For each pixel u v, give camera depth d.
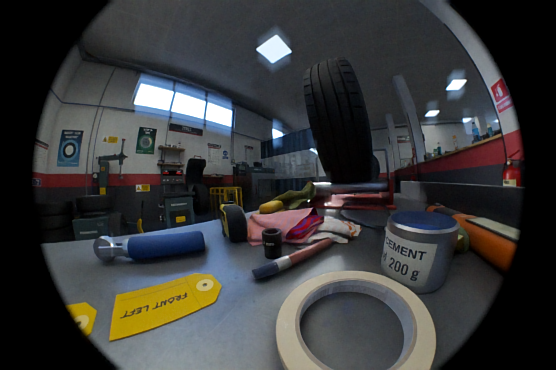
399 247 0.074
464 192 0.108
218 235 0.235
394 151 4.209
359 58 1.965
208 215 3.007
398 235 0.078
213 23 1.138
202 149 2.946
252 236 0.208
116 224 0.829
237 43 1.725
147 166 1.869
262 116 4.783
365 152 0.327
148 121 1.800
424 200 0.307
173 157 2.347
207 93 2.934
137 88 1.466
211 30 1.274
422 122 3.973
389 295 0.055
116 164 1.317
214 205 2.868
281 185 4.104
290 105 4.444
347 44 1.660
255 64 2.411
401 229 0.075
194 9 0.748
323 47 1.867
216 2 0.754
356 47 1.676
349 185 0.444
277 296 0.089
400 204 0.356
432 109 2.816
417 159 2.087
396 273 0.070
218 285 0.097
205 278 0.105
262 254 0.168
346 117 0.304
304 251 0.149
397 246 0.076
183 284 0.087
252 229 0.239
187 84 2.350
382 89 2.858
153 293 0.061
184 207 1.827
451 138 2.941
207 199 2.114
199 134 2.857
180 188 2.475
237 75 2.714
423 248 0.054
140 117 1.636
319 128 0.362
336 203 0.477
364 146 0.318
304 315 0.066
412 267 0.058
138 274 0.076
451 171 0.925
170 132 2.252
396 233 0.080
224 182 3.468
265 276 0.114
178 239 0.139
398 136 4.965
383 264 0.091
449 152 0.906
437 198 0.220
